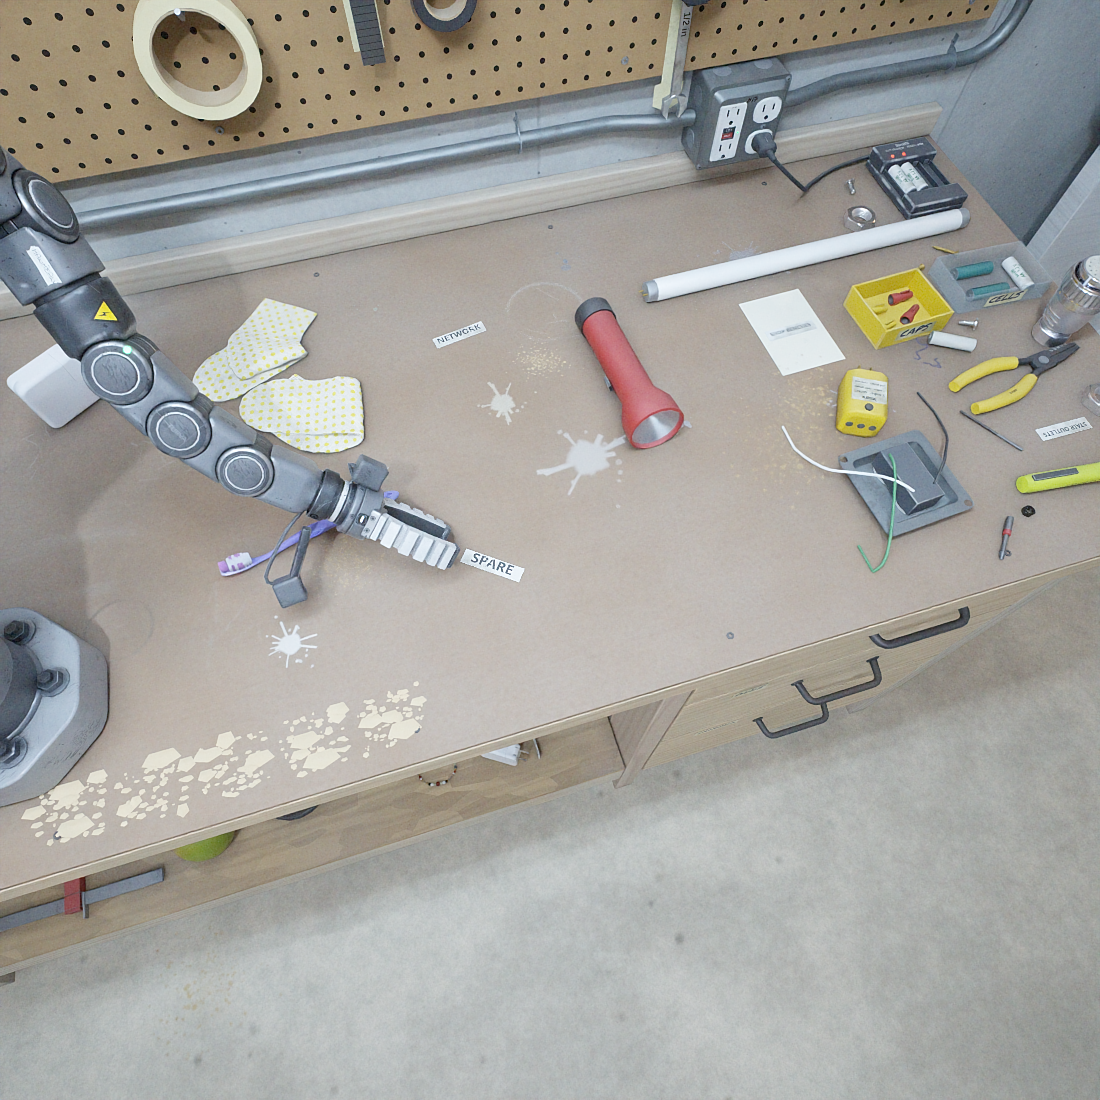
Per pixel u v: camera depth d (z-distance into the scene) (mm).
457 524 726
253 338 819
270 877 1177
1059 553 717
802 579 701
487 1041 1280
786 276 887
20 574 697
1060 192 1237
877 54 905
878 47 897
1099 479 744
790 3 792
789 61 877
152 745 624
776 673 924
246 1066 1260
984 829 1447
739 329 847
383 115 767
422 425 781
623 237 916
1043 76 1011
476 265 891
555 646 668
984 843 1435
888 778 1490
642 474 755
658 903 1381
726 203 947
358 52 707
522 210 922
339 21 680
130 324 531
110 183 767
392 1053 1270
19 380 718
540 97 825
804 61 883
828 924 1368
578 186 916
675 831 1440
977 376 804
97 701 621
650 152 930
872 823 1450
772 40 823
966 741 1526
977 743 1524
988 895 1393
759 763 1502
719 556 712
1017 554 716
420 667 658
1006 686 1581
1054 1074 1265
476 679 653
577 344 835
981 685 1581
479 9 706
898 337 827
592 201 942
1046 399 804
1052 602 1672
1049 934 1363
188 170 780
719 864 1414
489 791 1241
